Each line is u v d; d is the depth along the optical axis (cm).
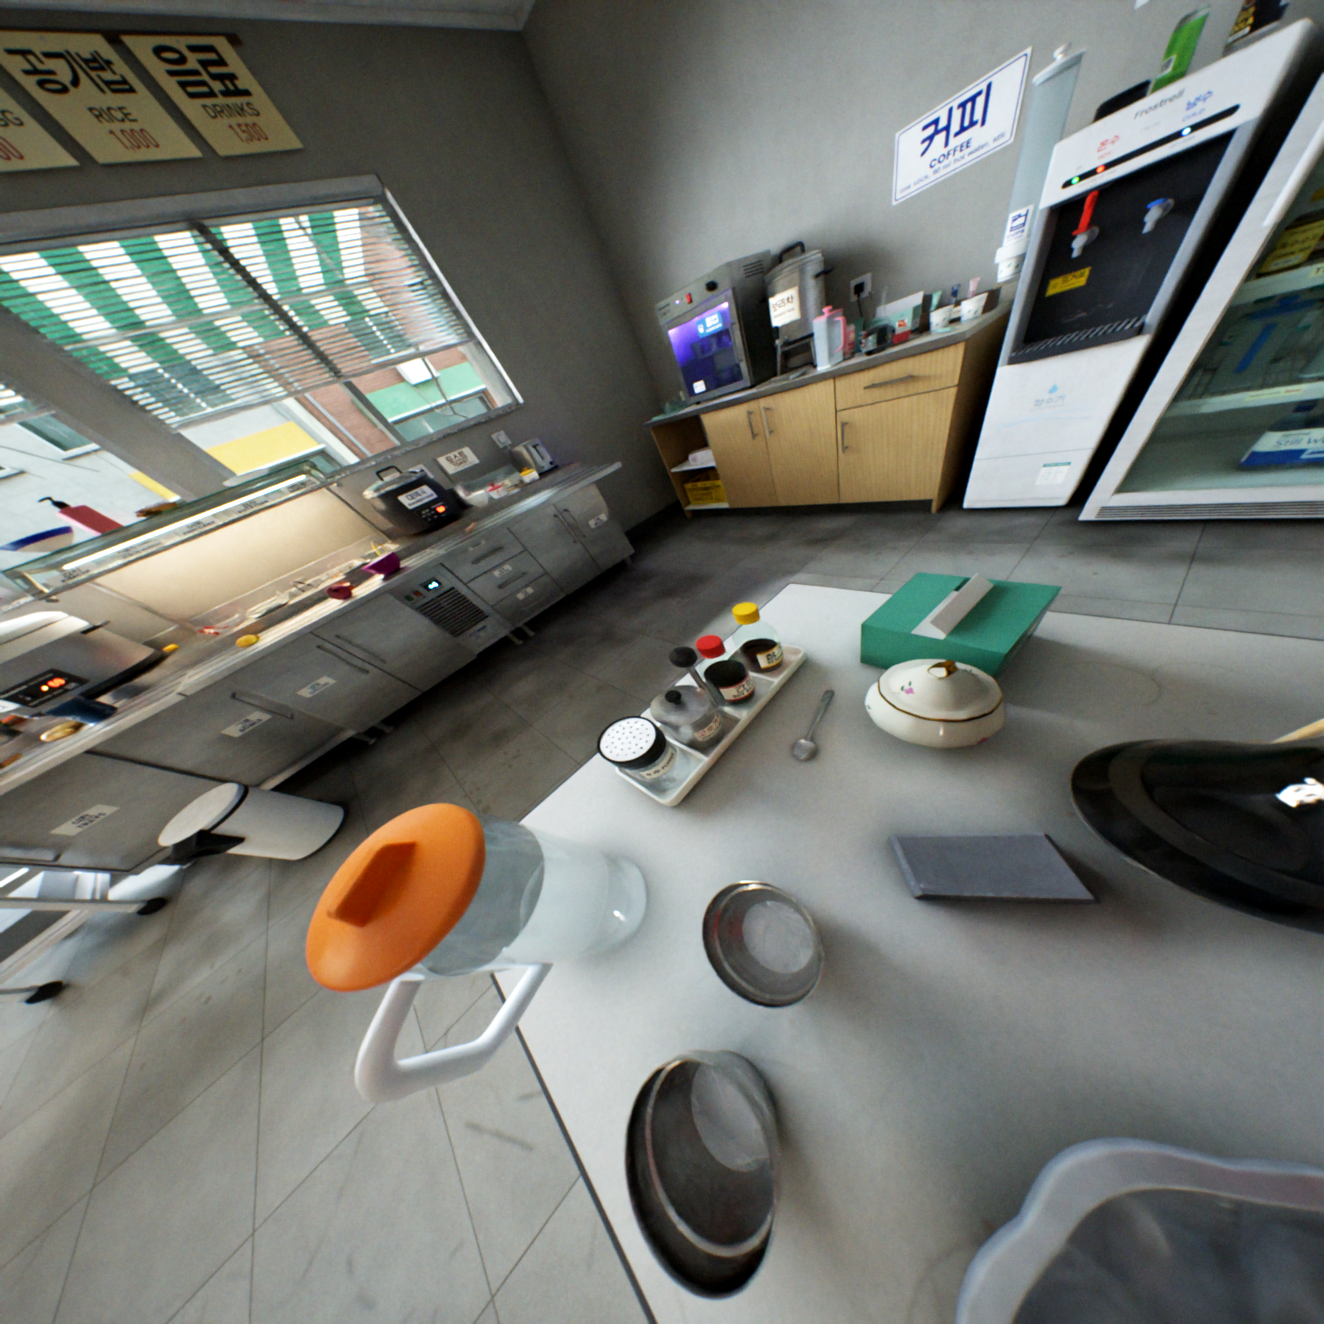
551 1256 58.7
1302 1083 17.5
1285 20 90.1
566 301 214.8
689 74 147.3
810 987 22.0
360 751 193.9
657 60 148.9
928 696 30.1
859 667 45.3
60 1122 98.9
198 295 138.8
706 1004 26.4
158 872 170.1
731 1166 20.8
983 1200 17.9
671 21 139.6
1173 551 123.8
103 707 117.1
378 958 15.8
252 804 131.0
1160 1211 15.3
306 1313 62.1
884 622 38.9
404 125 153.0
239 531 167.4
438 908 16.7
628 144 173.9
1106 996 21.2
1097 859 25.6
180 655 140.0
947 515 184.9
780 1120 21.6
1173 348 101.0
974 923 25.2
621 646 189.8
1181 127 85.9
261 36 126.4
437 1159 70.9
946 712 29.6
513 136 174.6
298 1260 66.9
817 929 22.3
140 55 114.3
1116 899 23.9
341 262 156.9
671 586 223.2
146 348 136.5
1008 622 33.8
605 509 225.8
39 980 141.9
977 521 172.8
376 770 176.1
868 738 37.9
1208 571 113.8
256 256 143.4
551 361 221.9
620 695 159.9
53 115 109.8
